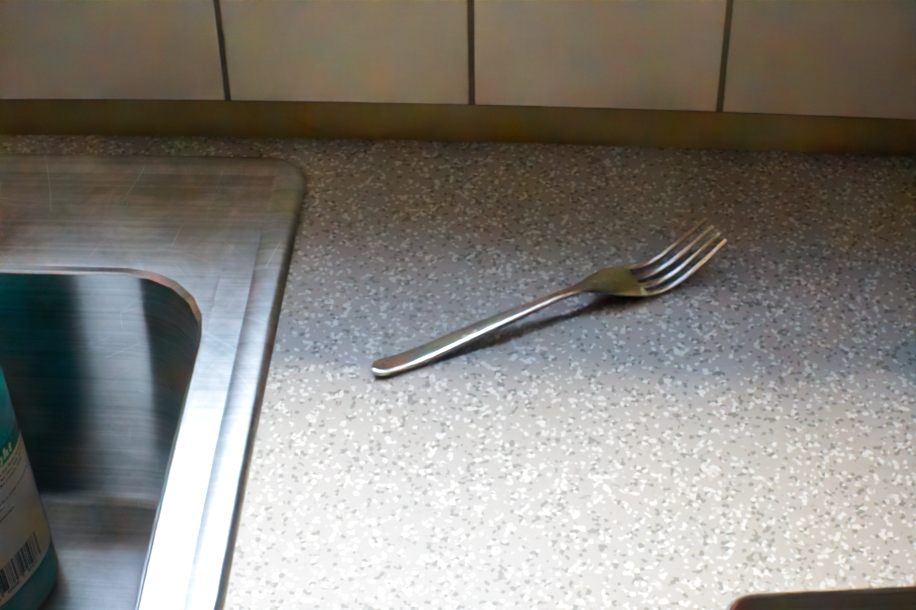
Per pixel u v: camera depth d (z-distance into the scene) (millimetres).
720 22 892
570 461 773
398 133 961
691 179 924
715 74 915
